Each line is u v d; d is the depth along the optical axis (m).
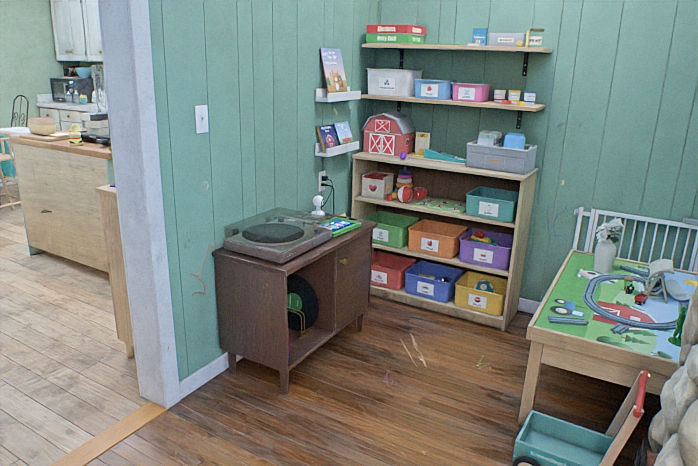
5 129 4.971
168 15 2.003
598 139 2.908
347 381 2.612
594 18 2.762
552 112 2.995
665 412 1.474
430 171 3.444
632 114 2.790
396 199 3.390
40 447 2.096
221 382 2.575
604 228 2.755
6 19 5.817
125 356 2.764
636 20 2.667
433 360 2.812
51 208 3.738
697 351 1.244
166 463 2.046
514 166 2.901
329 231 2.570
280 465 2.059
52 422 2.244
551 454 1.941
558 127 2.999
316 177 3.105
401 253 3.713
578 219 3.041
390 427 2.292
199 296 2.438
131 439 2.167
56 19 6.210
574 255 2.988
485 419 2.354
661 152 2.766
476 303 3.203
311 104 2.926
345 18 3.059
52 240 3.841
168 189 2.166
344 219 2.875
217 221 2.452
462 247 3.150
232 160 2.464
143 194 2.059
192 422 2.285
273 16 2.521
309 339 2.677
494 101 3.050
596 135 2.908
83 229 3.596
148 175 2.043
